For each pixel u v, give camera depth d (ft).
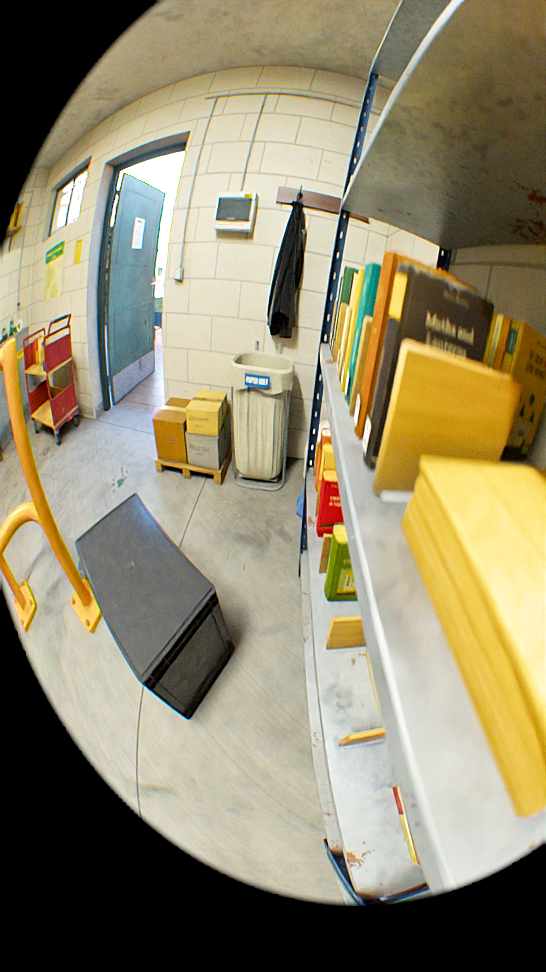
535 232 1.171
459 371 0.729
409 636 0.439
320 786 1.093
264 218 4.551
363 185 1.595
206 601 1.829
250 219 4.269
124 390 6.301
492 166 0.814
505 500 0.587
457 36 0.231
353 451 1.028
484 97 0.432
